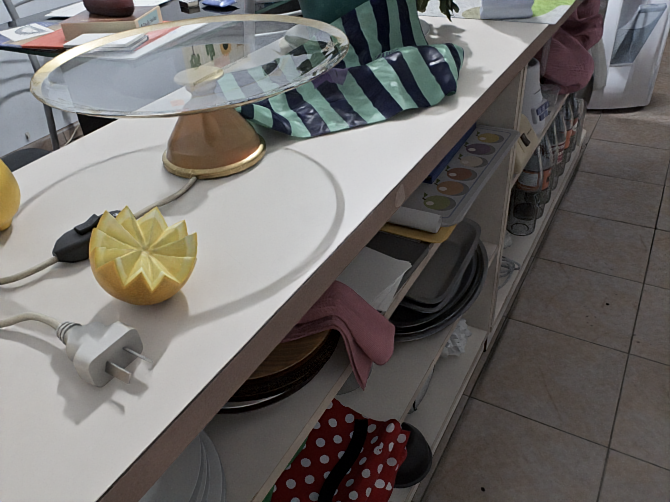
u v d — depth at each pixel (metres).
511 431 1.283
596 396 1.343
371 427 0.877
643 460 1.204
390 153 0.499
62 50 1.425
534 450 1.240
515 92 1.058
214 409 0.309
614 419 1.291
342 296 0.641
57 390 0.302
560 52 1.525
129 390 0.298
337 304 0.619
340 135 0.537
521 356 1.461
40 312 0.356
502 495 1.162
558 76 1.528
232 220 0.428
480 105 0.598
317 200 0.443
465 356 1.349
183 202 0.455
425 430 1.190
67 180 0.501
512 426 1.293
